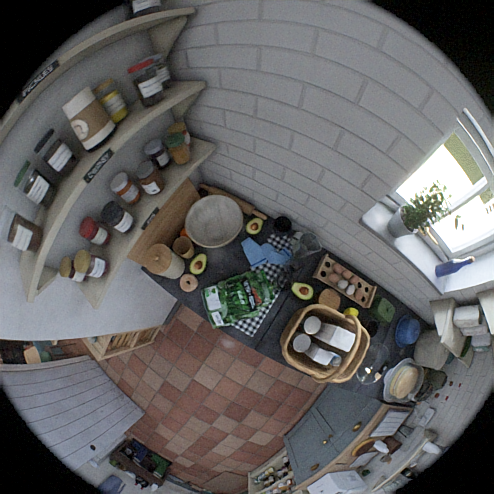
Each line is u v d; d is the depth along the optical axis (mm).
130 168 456
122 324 826
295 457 730
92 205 388
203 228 842
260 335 720
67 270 317
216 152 632
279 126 387
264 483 700
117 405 997
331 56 143
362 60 115
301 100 282
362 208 468
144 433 1082
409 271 523
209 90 352
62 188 209
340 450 507
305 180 525
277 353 695
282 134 408
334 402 1034
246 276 746
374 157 301
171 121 474
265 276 789
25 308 190
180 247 812
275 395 1351
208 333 1539
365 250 633
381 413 531
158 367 1413
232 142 537
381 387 599
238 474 905
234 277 752
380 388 598
